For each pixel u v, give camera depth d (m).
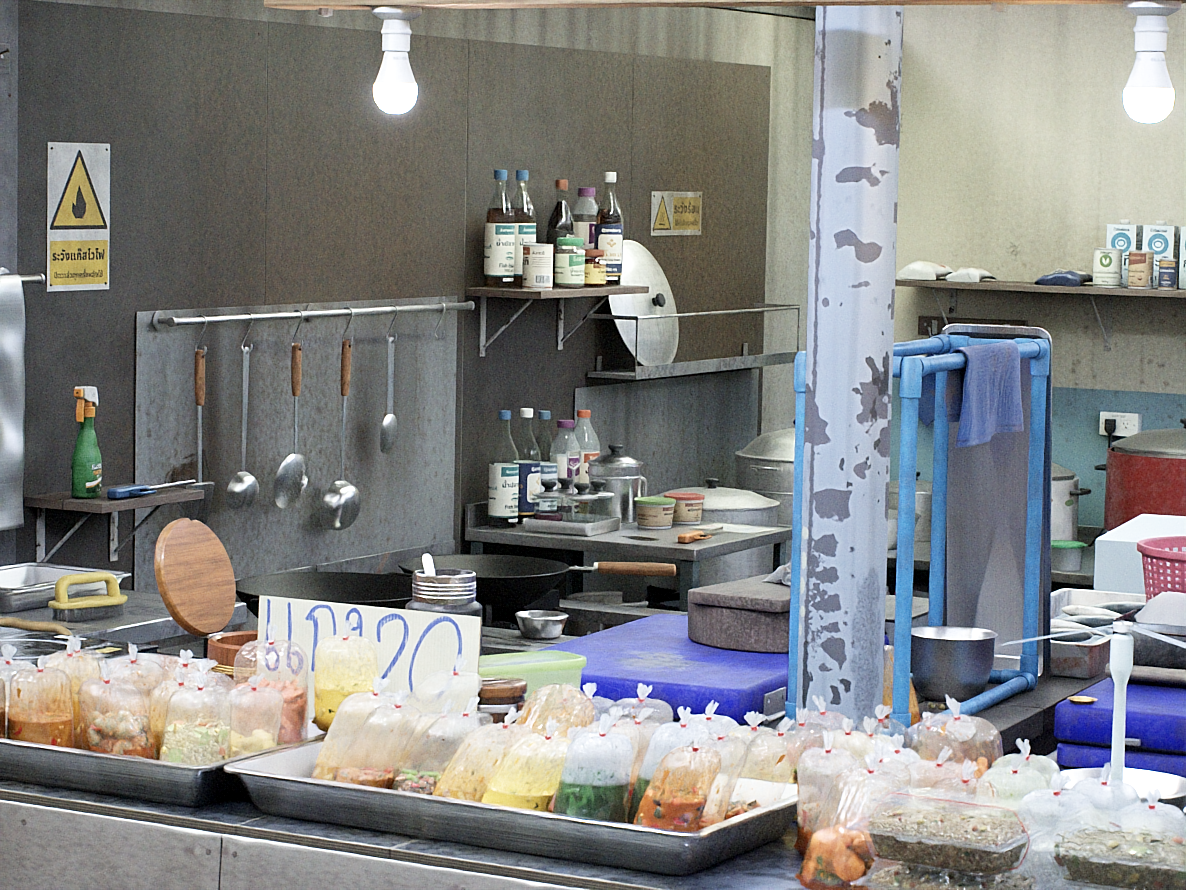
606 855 3.567
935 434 5.444
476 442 7.673
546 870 3.550
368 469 7.242
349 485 7.038
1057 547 8.757
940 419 5.436
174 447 6.574
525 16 7.753
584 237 7.921
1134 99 3.738
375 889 3.644
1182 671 5.051
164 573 4.337
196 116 6.575
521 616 6.766
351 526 7.194
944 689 5.239
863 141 4.156
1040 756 5.256
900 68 4.185
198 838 3.773
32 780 3.971
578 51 7.998
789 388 9.247
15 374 5.960
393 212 7.274
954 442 5.498
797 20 9.135
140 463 6.473
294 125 6.896
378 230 7.223
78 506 6.084
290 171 6.893
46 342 6.185
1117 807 3.541
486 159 7.629
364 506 7.237
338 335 7.096
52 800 3.897
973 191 9.516
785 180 9.132
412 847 3.654
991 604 5.549
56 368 6.218
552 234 7.805
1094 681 5.514
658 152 8.419
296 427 6.857
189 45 6.538
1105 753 4.892
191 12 6.538
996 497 5.508
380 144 7.207
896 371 4.744
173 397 6.559
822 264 4.190
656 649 5.198
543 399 7.952
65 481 6.266
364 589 6.811
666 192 8.471
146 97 6.420
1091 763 4.904
